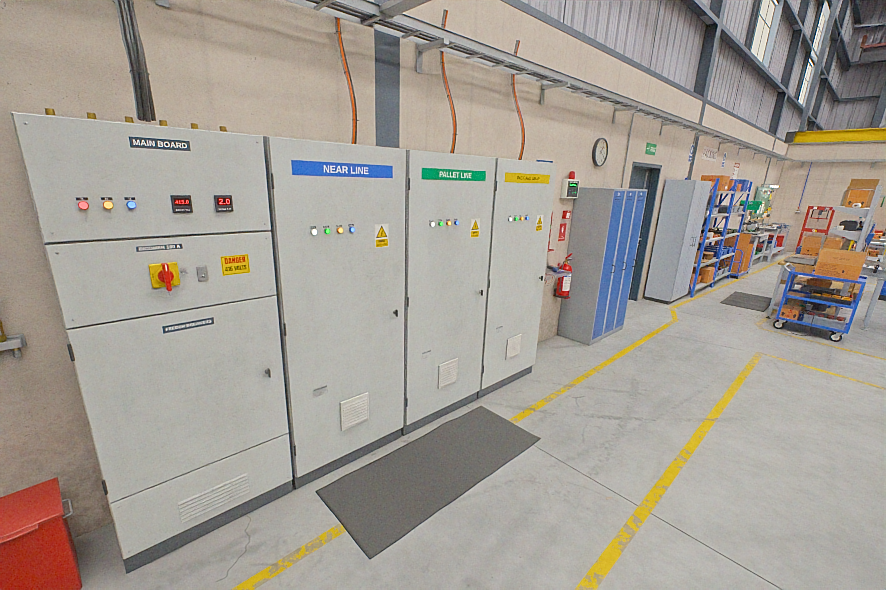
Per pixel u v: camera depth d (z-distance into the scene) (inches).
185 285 68.99
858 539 87.81
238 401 80.06
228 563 77.26
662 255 254.53
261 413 83.99
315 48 90.78
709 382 156.33
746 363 174.65
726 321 229.03
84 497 80.80
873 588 77.02
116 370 65.13
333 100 96.33
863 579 78.74
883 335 215.67
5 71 61.13
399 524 87.08
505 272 130.14
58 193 55.82
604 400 140.50
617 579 76.93
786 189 491.27
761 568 80.25
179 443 74.33
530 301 144.30
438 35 100.09
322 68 92.85
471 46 107.96
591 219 176.11
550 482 101.17
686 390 149.52
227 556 78.65
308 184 79.44
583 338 188.90
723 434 123.57
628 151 205.96
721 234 301.58
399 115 109.48
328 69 93.83
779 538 87.33
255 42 82.56
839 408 140.94
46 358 71.99
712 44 254.06
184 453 75.35
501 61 121.72
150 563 76.69
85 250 59.13
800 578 78.47
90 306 61.02
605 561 80.49
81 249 58.81
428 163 98.49
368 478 99.99
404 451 110.29
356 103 100.44
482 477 101.51
